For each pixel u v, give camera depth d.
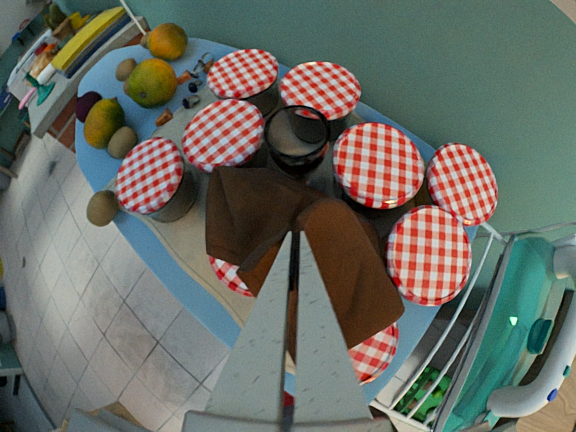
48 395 0.845
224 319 0.237
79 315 1.061
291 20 0.306
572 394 0.153
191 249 0.260
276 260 0.117
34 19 0.867
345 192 0.210
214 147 0.222
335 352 0.074
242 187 0.194
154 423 0.863
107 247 1.178
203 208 0.274
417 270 0.178
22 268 1.179
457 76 0.218
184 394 0.928
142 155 0.228
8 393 0.741
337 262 0.169
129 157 0.229
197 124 0.233
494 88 0.190
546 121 0.156
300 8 0.274
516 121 0.195
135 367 0.970
